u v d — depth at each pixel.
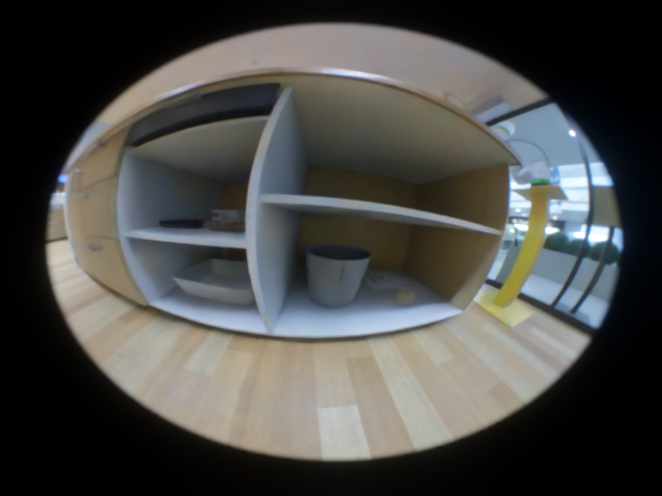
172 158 0.214
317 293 0.444
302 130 0.313
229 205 0.672
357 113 0.216
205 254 0.585
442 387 0.122
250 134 0.198
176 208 0.363
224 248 0.743
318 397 0.137
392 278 0.685
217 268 0.574
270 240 0.295
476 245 0.405
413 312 0.425
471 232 0.432
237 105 0.108
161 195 0.274
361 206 0.227
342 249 0.603
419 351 0.292
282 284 0.440
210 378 0.118
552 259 0.647
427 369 0.206
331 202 0.219
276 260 0.358
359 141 0.372
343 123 0.270
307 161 0.597
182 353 0.156
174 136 0.121
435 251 0.635
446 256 0.558
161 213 0.296
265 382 0.162
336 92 0.140
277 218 0.328
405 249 0.890
